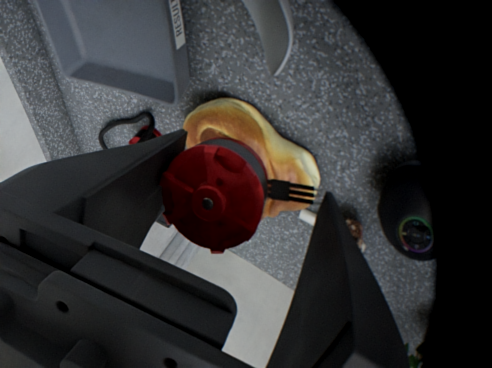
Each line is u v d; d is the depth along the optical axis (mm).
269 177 274
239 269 1518
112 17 295
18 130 490
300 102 222
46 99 466
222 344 50
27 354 67
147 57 314
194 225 114
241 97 273
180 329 54
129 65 342
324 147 234
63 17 327
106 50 345
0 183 84
